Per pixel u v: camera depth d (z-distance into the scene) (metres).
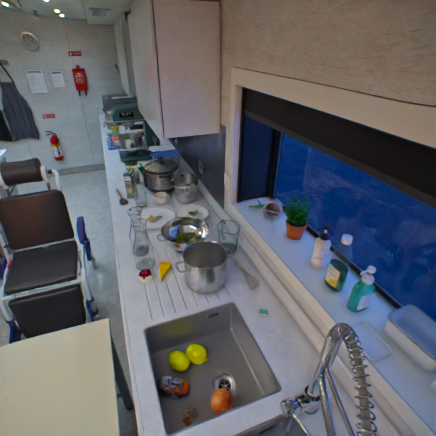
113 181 2.338
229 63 1.341
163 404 1.059
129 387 1.832
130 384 1.849
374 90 0.653
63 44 3.878
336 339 0.688
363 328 0.929
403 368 0.816
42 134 4.335
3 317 2.293
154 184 2.089
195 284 1.273
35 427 0.973
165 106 1.438
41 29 3.738
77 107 4.325
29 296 1.873
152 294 1.301
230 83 1.373
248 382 1.134
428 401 0.753
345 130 0.817
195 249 1.390
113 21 3.375
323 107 0.821
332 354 0.722
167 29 1.271
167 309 1.229
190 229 1.647
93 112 4.440
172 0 1.222
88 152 4.711
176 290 1.321
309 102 0.873
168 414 1.030
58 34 3.811
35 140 4.341
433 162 0.600
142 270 1.387
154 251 1.564
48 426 0.971
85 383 1.084
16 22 3.653
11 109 4.010
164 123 1.478
